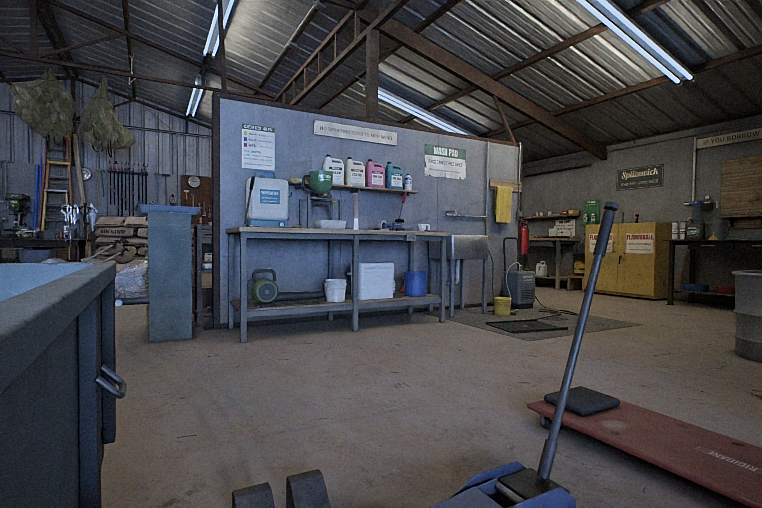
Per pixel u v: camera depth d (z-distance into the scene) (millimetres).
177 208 3454
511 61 5441
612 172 6945
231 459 1519
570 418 1678
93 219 7202
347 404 2046
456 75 5546
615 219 6905
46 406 397
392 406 2027
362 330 3778
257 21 5875
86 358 570
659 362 2837
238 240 3848
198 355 2897
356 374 2514
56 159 9383
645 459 1394
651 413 1736
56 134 7734
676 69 4683
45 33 7641
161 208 3394
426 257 4850
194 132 10706
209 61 7395
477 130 7697
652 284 5961
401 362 2776
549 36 4821
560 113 6284
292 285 4103
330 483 1374
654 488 1364
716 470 1299
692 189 5882
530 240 7932
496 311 4621
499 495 1193
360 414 1928
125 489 1329
